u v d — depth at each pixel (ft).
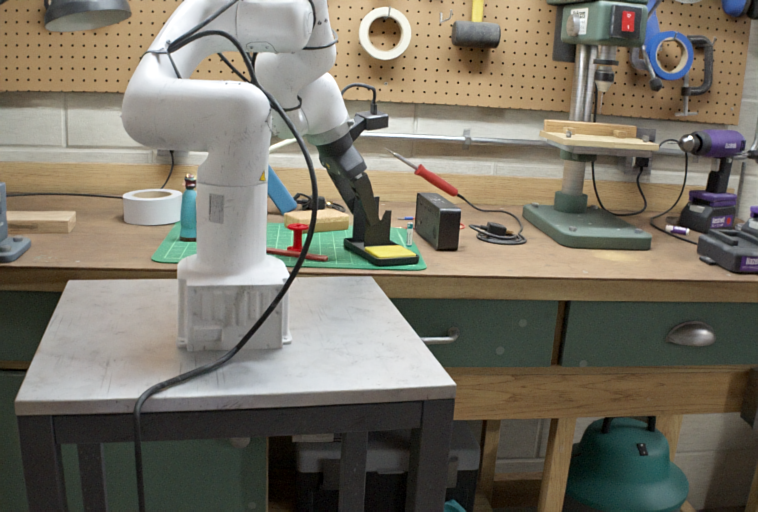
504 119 5.945
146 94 2.710
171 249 4.231
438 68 5.693
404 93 5.715
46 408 2.283
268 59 3.546
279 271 2.882
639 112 5.968
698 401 4.716
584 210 5.468
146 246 4.300
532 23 5.679
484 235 5.021
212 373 2.558
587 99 5.258
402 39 5.483
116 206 5.264
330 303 3.327
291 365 2.665
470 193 5.992
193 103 2.674
